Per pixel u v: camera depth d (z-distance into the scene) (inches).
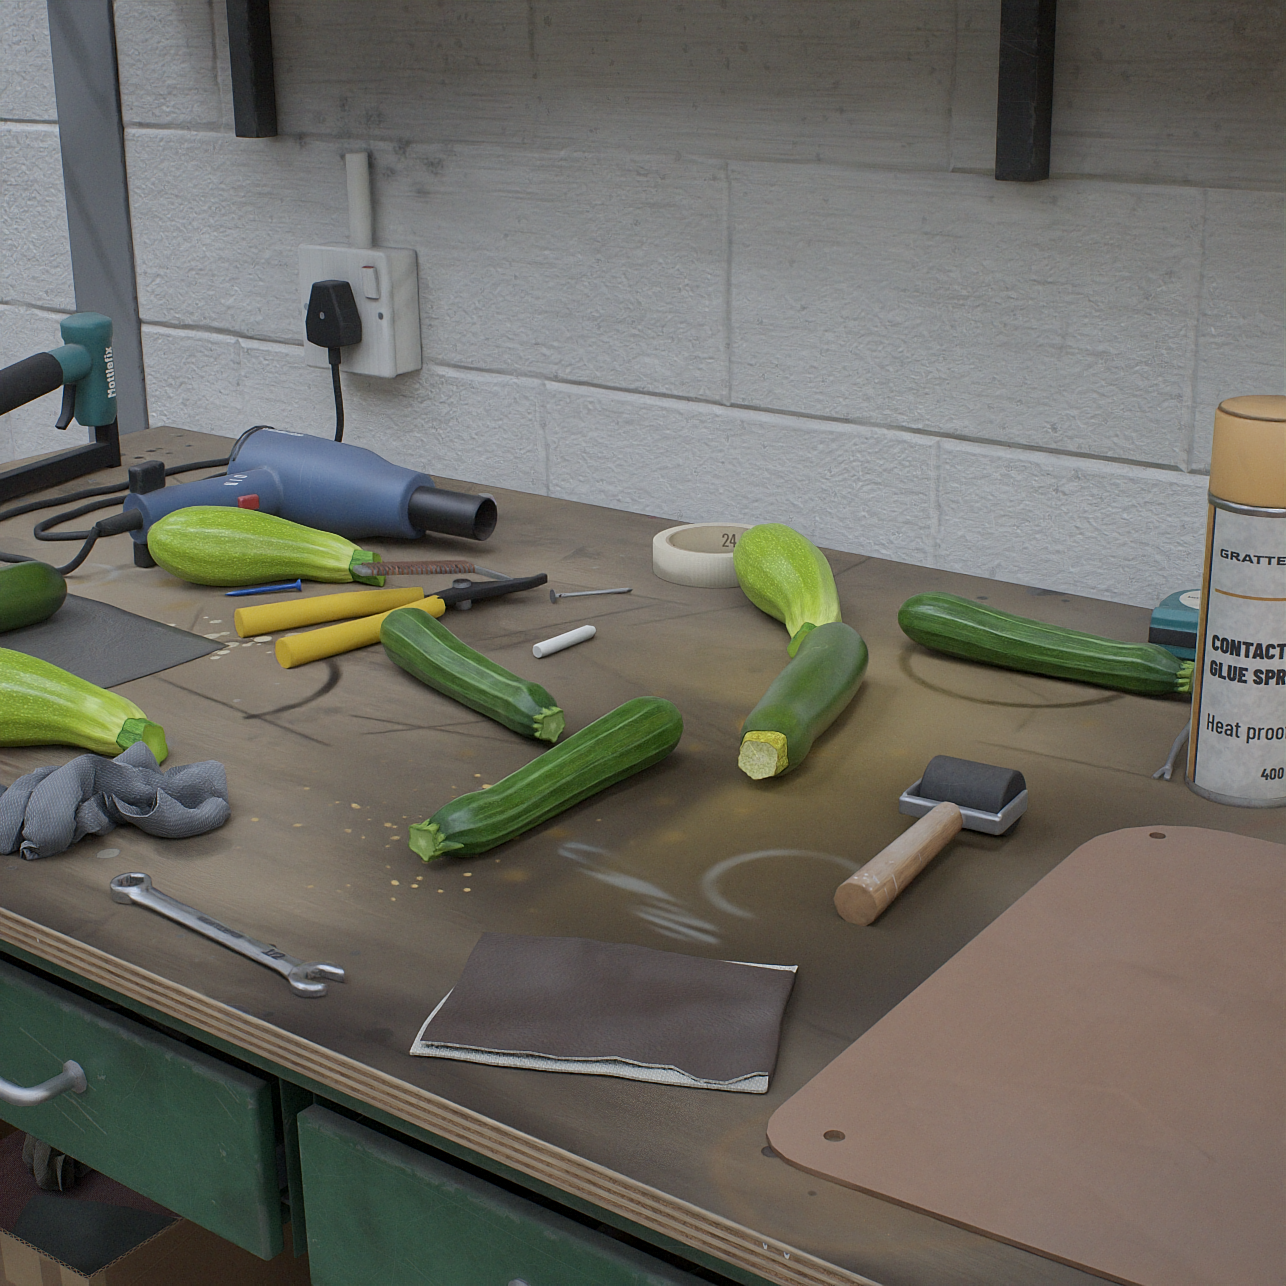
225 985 37.29
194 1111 40.55
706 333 65.65
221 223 78.47
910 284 60.51
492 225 70.02
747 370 64.99
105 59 79.88
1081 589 59.71
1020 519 60.34
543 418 71.01
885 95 59.43
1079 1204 30.12
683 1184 31.02
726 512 67.05
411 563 57.57
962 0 57.07
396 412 75.26
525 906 40.26
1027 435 59.44
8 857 42.80
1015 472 60.02
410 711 50.86
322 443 65.58
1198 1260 28.76
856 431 63.12
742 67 62.20
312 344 74.61
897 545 63.26
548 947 38.05
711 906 40.15
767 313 63.94
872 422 62.62
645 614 58.12
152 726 47.48
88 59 80.51
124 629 57.28
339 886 41.26
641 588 60.52
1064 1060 34.08
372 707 51.17
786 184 62.27
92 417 74.45
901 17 58.45
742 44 61.98
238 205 77.62
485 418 72.59
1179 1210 29.92
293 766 47.48
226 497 64.02
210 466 75.78
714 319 65.30
